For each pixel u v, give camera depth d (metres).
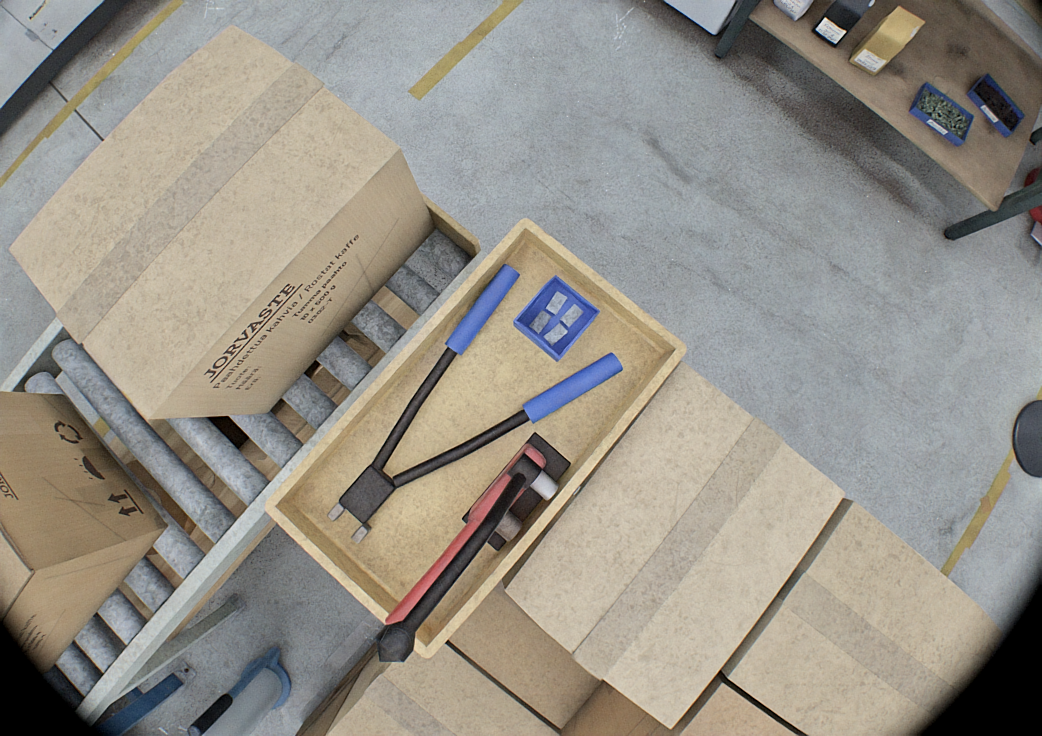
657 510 0.669
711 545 0.659
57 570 0.527
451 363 0.676
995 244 1.479
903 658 0.620
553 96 1.573
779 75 1.590
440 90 1.578
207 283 0.537
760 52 1.606
